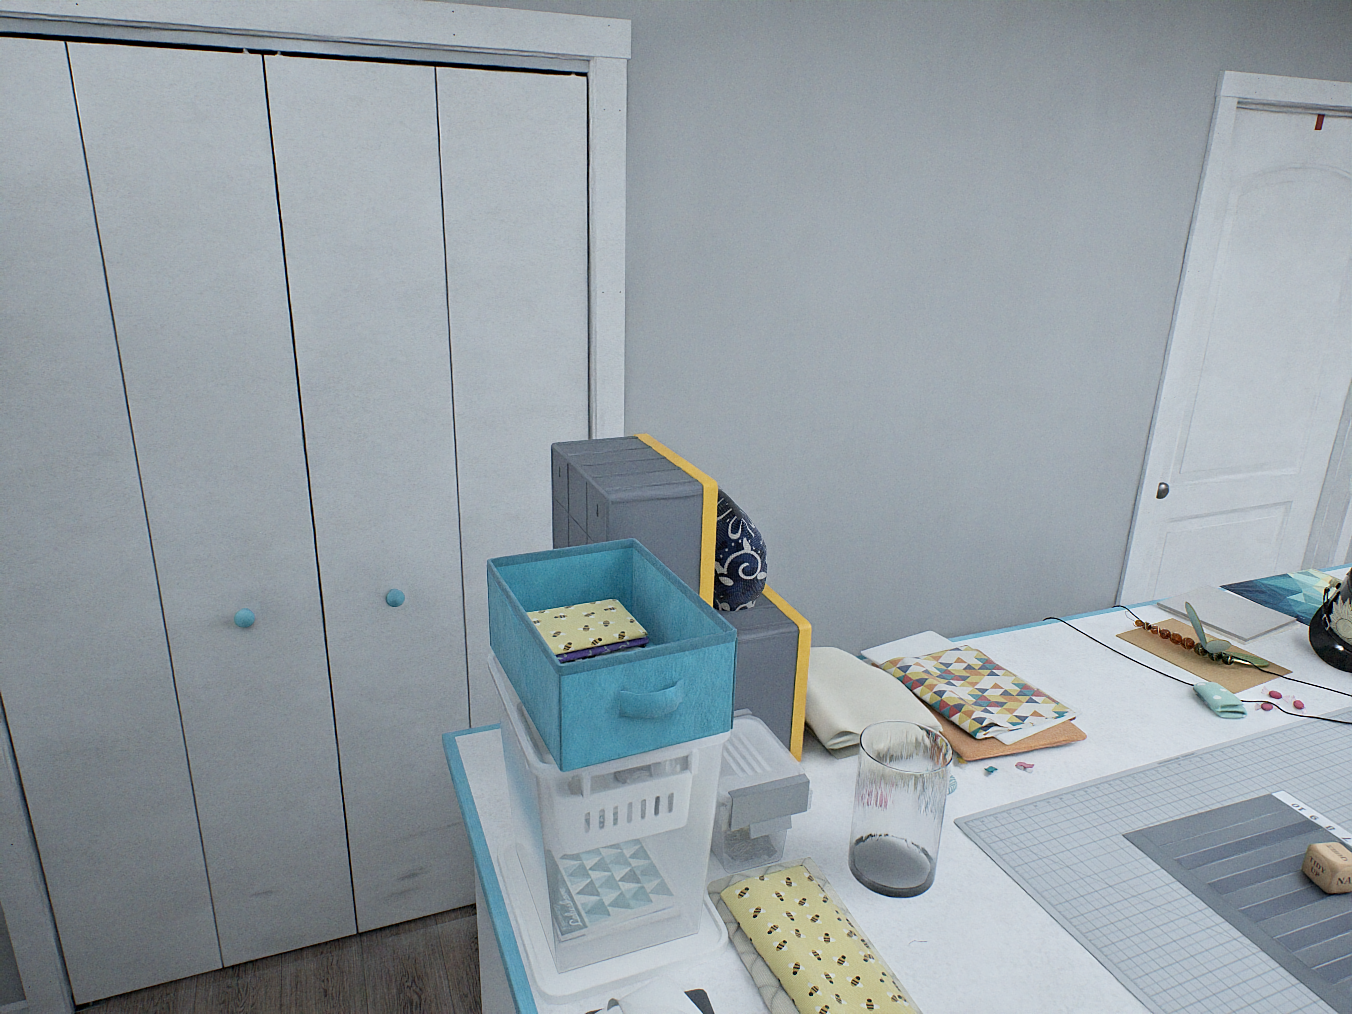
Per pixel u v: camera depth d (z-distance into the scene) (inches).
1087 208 93.81
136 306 65.69
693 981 42.68
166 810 77.91
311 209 67.93
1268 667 72.33
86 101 60.99
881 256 86.58
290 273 68.73
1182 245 100.14
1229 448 117.94
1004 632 77.15
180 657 74.42
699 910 46.27
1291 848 52.18
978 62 84.08
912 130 83.72
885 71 80.96
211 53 62.73
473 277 73.76
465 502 79.33
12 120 59.86
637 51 72.63
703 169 77.58
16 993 77.49
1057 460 103.10
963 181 87.38
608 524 47.84
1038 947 45.12
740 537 55.49
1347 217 112.88
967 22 82.44
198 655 74.91
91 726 73.50
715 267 80.71
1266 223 108.11
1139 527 110.71
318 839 84.05
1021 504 103.13
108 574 70.49
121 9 59.25
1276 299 112.69
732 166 78.44
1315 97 99.74
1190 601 82.48
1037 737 60.65
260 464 72.13
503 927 45.46
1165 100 93.26
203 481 70.96
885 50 80.35
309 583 76.47
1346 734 63.56
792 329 85.46
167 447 69.28
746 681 55.34
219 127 64.21
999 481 100.84
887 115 82.34
